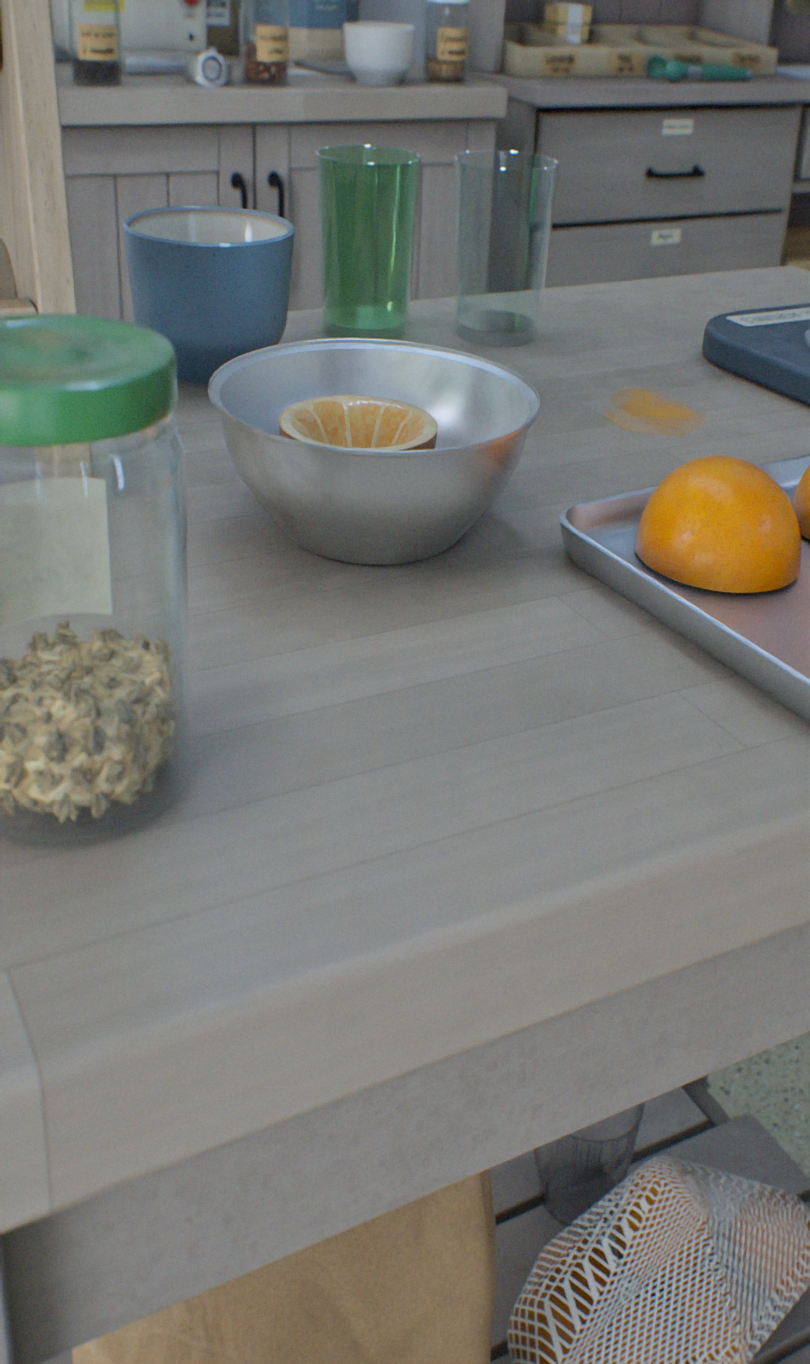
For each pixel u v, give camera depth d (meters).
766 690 0.488
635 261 2.716
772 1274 1.053
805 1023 0.543
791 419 0.772
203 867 0.387
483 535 0.606
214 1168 0.414
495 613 0.538
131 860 0.388
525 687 0.487
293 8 2.354
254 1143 0.418
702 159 2.709
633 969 0.409
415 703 0.473
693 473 0.570
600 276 2.687
